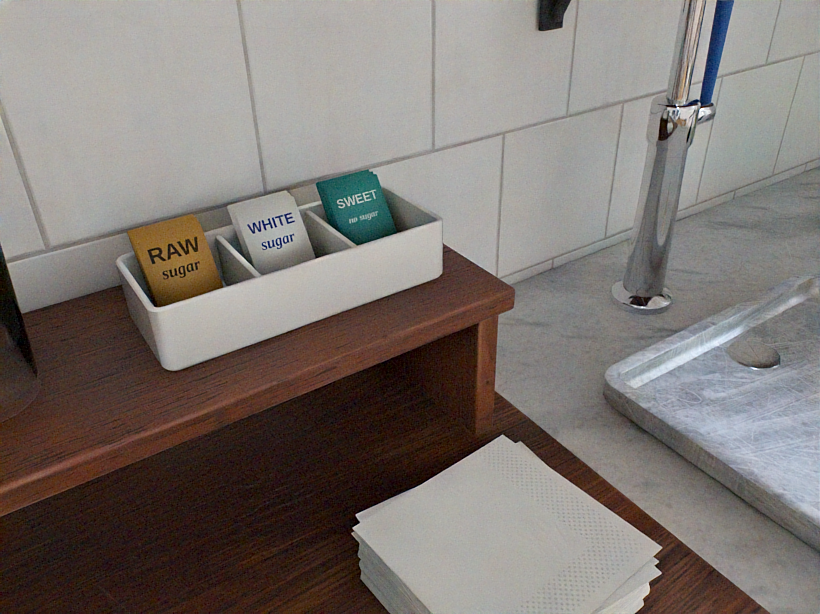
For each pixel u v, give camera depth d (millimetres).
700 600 431
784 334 651
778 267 765
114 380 418
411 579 395
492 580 394
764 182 944
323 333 453
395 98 573
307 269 439
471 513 434
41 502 509
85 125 455
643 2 677
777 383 593
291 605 435
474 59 598
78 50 434
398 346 456
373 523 426
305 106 533
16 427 385
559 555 407
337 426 569
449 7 563
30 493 358
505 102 638
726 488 505
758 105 857
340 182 512
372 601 436
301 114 534
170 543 476
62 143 452
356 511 496
